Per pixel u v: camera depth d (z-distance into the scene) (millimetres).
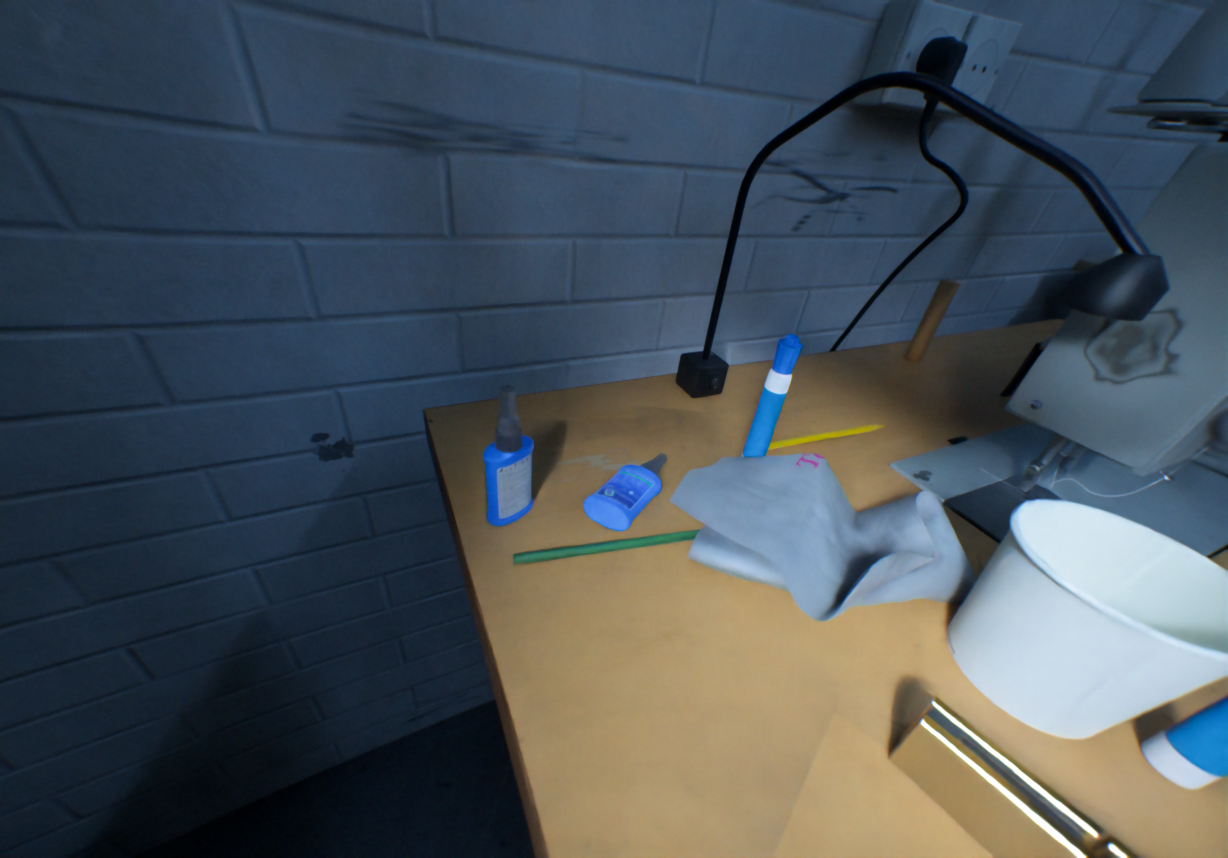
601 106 471
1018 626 267
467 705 951
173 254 394
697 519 374
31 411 414
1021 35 651
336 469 556
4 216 352
